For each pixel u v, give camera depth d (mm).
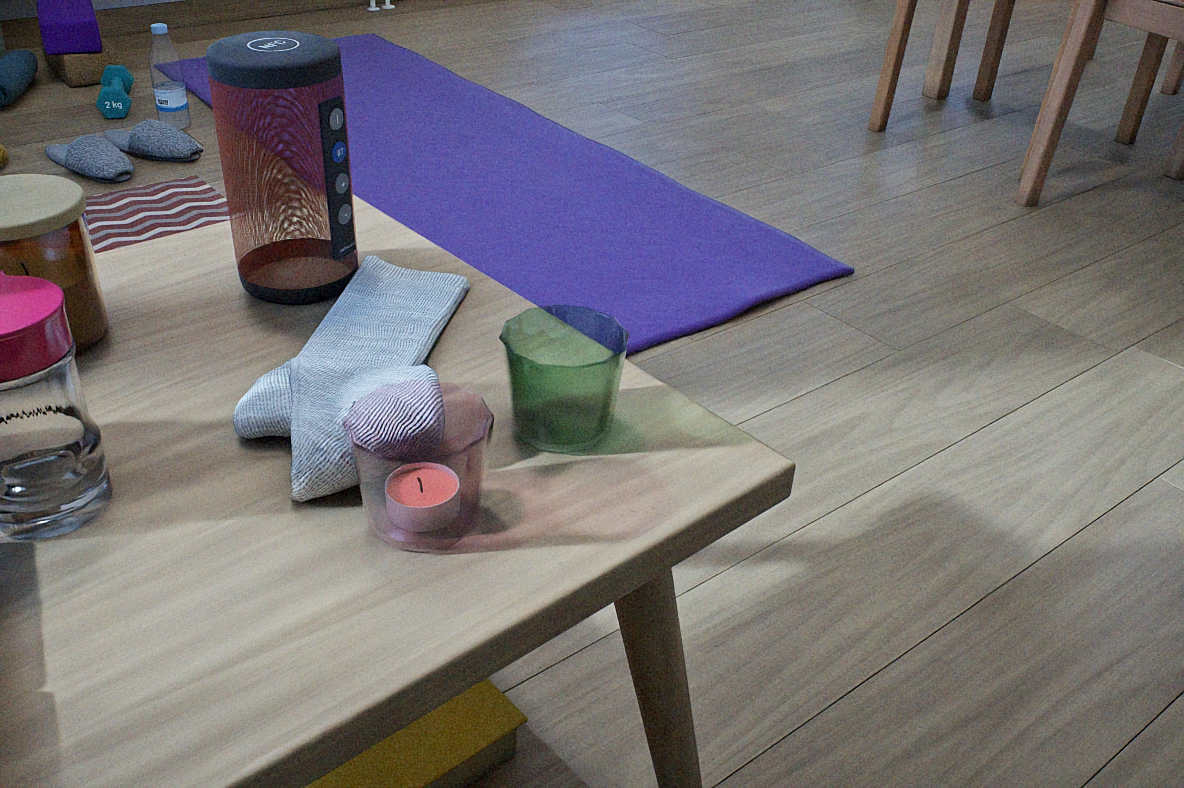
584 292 1668
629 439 617
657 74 2715
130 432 604
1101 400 1469
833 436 1369
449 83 2546
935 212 2015
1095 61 2992
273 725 436
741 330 1596
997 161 2267
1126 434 1400
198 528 537
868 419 1406
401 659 468
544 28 3062
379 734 457
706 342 1562
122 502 551
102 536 529
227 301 738
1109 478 1315
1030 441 1377
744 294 1664
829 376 1494
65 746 423
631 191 2021
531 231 1855
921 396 1459
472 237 1820
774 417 1401
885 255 1842
